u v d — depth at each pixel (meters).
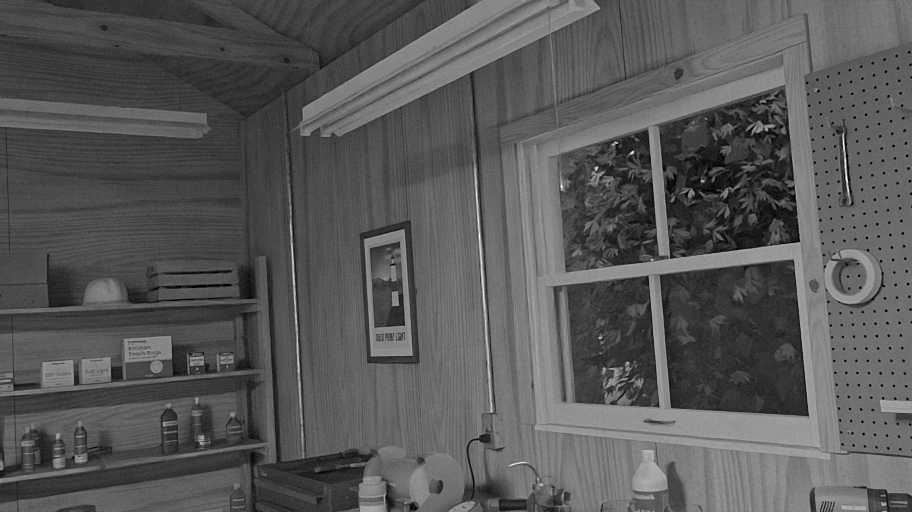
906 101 1.745
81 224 4.498
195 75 4.746
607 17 2.482
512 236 2.843
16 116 3.290
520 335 2.817
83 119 3.432
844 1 1.878
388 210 3.556
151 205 4.701
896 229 1.766
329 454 3.708
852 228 1.846
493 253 2.958
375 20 3.659
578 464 2.617
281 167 4.478
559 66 2.658
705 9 2.190
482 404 3.026
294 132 4.333
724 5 2.141
